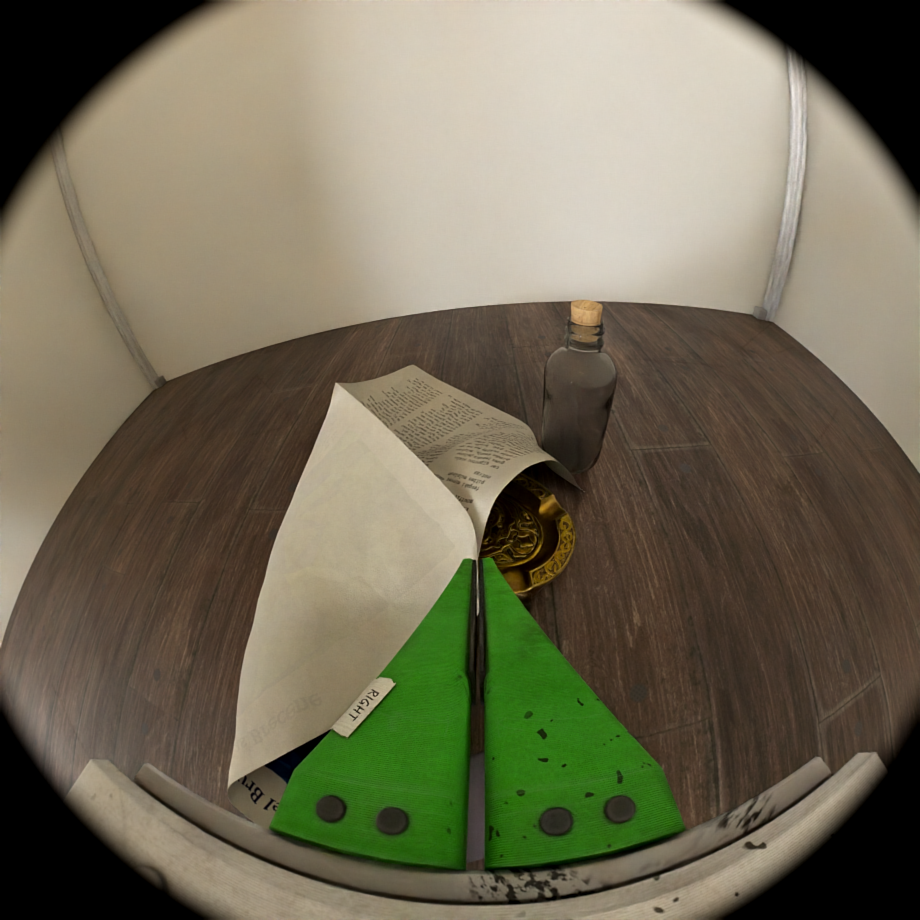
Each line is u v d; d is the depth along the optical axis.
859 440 0.162
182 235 0.289
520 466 0.128
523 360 0.294
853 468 0.145
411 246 0.351
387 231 0.335
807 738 0.055
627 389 0.246
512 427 0.201
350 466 0.151
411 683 0.053
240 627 0.142
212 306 0.386
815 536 0.124
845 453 0.157
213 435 0.288
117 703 0.092
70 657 0.104
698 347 0.289
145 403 0.433
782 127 0.128
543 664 0.057
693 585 0.131
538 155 0.259
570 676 0.053
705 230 0.289
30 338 0.170
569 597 0.141
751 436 0.191
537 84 0.189
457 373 0.291
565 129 0.230
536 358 0.294
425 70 0.180
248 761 0.066
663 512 0.163
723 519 0.151
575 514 0.173
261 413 0.298
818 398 0.210
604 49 0.137
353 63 0.163
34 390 0.196
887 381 0.149
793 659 0.086
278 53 0.129
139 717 0.091
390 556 0.127
